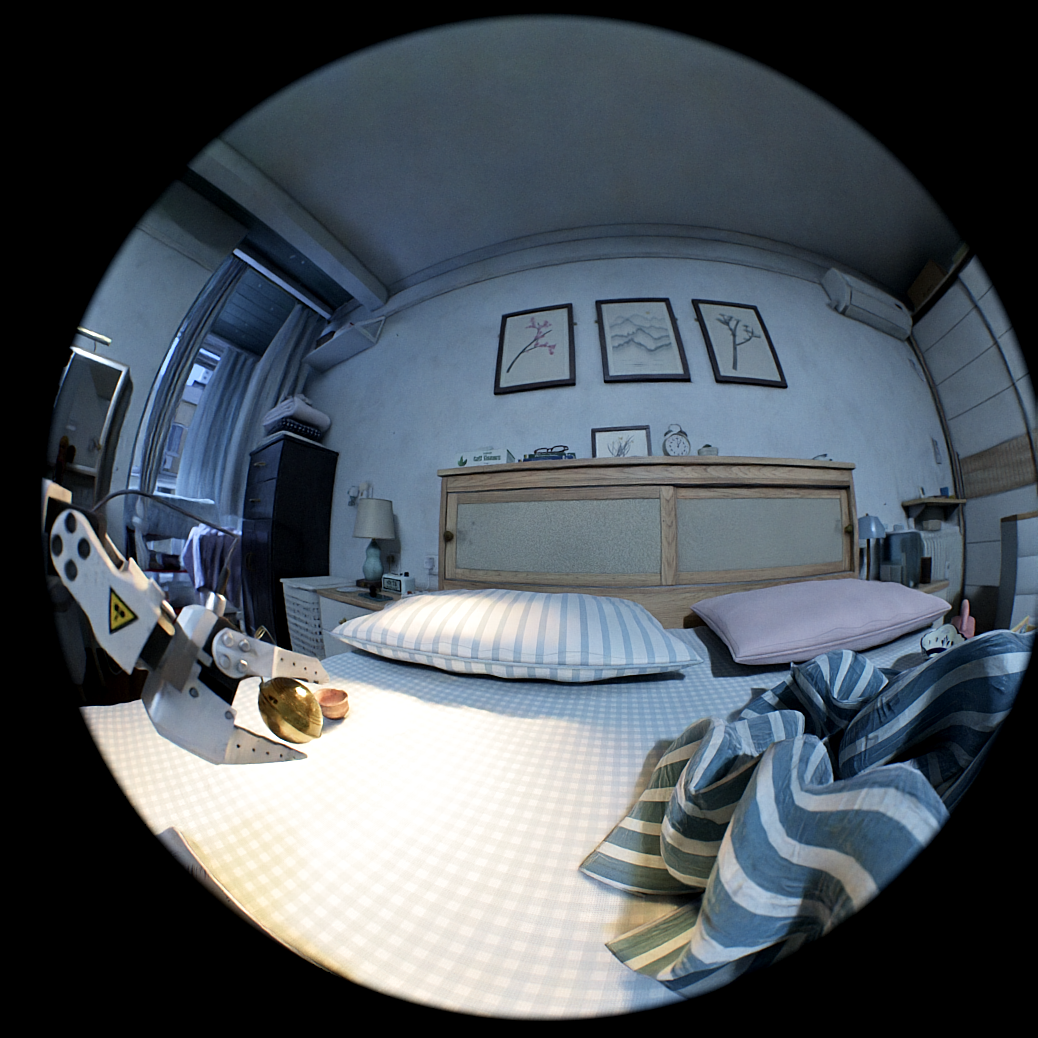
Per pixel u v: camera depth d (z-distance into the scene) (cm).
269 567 102.6
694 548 82.6
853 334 79.4
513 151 63.8
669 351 106.7
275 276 104.4
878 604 28.3
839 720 12.9
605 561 87.3
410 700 34.1
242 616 117.5
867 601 30.3
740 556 78.4
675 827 9.1
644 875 7.7
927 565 39.7
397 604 54.3
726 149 38.2
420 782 18.1
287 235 66.2
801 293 89.8
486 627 45.4
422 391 137.2
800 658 31.7
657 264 113.2
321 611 90.4
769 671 36.7
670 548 82.6
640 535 85.5
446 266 148.1
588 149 61.7
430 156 58.4
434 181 77.0
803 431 89.5
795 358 91.5
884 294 52.6
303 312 148.6
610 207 102.4
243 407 118.8
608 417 111.6
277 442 111.4
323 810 10.1
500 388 122.6
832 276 70.9
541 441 117.3
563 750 25.6
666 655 38.0
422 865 8.3
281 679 9.8
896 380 69.1
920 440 63.0
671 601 80.3
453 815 14.6
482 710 34.2
